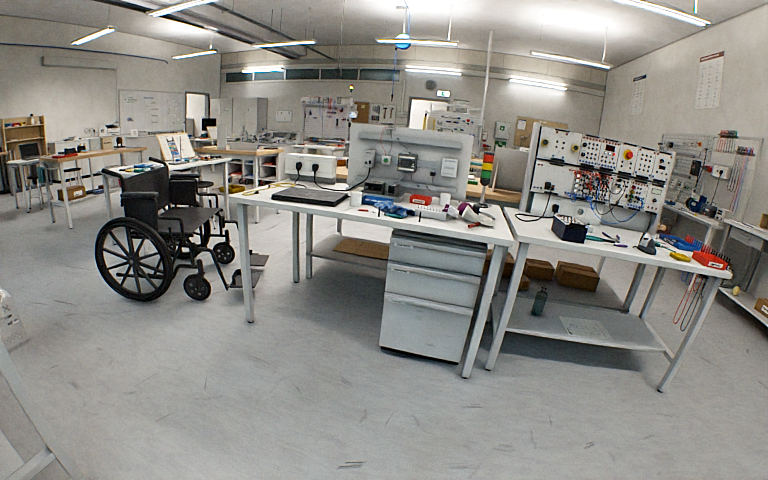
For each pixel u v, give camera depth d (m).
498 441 1.185
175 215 2.155
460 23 5.783
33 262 2.096
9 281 1.747
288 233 3.450
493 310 1.832
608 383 1.494
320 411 1.304
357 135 1.866
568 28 4.822
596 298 2.029
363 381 1.512
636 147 1.467
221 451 1.031
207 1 3.387
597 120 7.258
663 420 1.185
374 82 8.606
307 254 2.436
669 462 0.950
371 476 1.021
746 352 1.610
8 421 0.808
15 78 3.907
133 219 1.708
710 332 1.918
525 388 1.495
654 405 1.292
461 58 7.788
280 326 1.876
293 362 1.591
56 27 4.366
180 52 7.928
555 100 7.445
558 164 1.646
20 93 4.101
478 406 1.383
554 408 1.352
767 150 2.141
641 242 1.290
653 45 4.305
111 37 5.724
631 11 3.431
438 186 1.810
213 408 1.223
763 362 1.465
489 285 1.380
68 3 3.704
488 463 1.081
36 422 0.586
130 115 6.922
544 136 1.610
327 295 2.287
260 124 9.586
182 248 2.799
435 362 1.685
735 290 2.191
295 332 1.838
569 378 1.555
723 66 2.750
